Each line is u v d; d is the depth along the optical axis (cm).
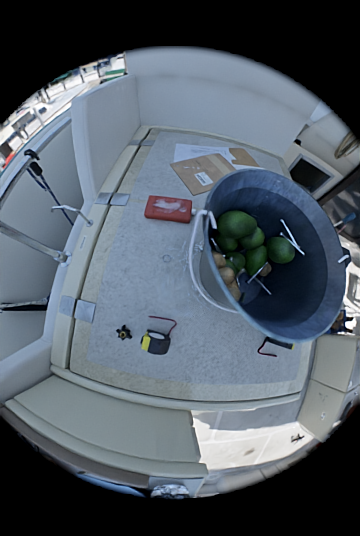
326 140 36.9
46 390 23.9
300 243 26.9
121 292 37.8
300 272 27.1
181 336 35.6
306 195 20.7
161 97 43.7
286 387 31.9
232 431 76.6
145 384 32.2
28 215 50.1
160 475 11.0
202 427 78.4
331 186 62.7
